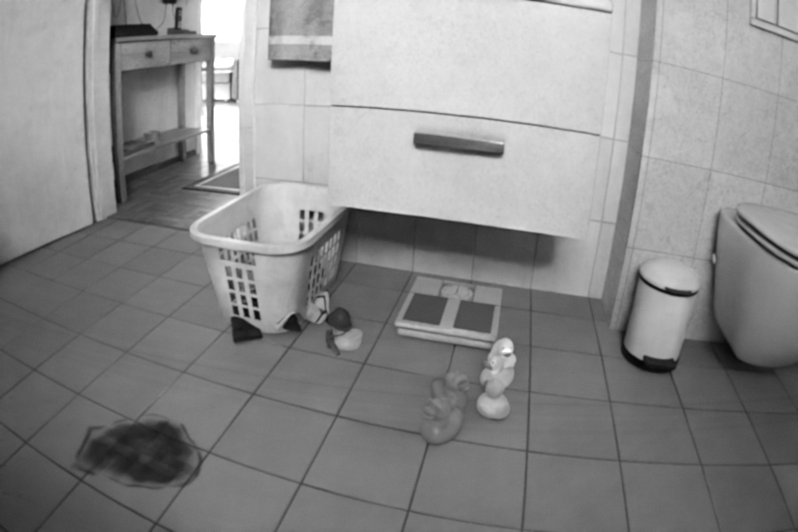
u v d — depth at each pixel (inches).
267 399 41.25
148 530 26.28
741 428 38.52
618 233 57.50
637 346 48.43
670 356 47.05
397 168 45.14
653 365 46.14
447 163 44.02
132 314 51.13
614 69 53.58
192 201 90.39
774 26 39.61
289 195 65.09
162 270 62.25
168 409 37.96
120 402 37.46
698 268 51.26
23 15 51.14
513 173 43.05
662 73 45.50
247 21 60.30
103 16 68.17
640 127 50.18
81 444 31.69
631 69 53.06
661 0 42.87
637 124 51.63
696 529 28.53
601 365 49.12
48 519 24.05
